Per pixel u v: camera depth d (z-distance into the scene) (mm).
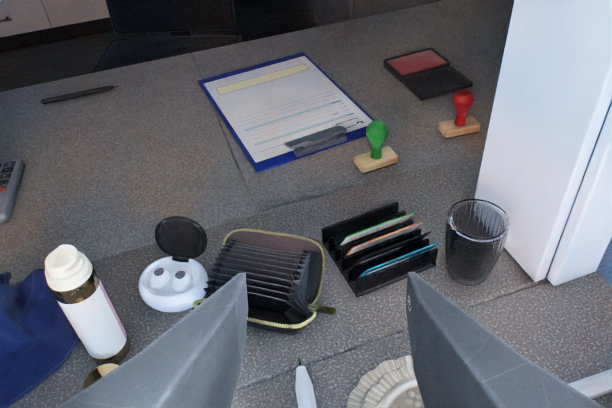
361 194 689
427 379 106
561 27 436
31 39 2886
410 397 458
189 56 1131
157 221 758
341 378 499
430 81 999
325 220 657
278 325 501
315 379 500
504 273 582
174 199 791
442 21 1195
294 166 835
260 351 525
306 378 485
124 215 770
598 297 552
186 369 85
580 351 507
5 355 534
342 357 516
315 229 646
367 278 586
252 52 1130
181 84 1044
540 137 497
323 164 835
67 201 800
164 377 82
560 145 474
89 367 521
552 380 80
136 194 804
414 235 631
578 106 441
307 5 3136
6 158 890
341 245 595
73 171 854
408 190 690
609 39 394
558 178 488
